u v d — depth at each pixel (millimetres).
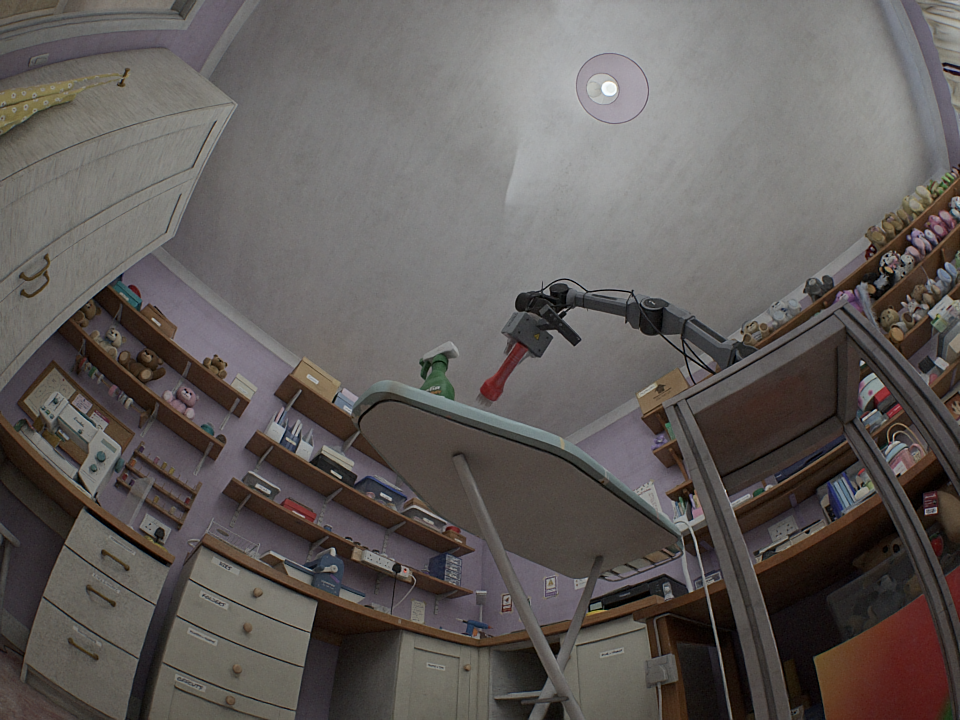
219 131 1160
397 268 2145
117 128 598
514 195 1880
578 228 1984
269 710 825
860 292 1456
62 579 552
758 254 1997
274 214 1906
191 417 1585
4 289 432
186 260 2042
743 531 1601
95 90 533
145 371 1432
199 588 930
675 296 2219
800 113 1412
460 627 2310
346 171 1782
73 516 895
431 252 2086
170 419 1534
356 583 1982
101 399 1309
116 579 723
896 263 1376
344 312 2328
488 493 705
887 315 1340
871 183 1558
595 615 1357
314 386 2291
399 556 2330
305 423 2359
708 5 1143
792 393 600
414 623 1471
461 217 1959
